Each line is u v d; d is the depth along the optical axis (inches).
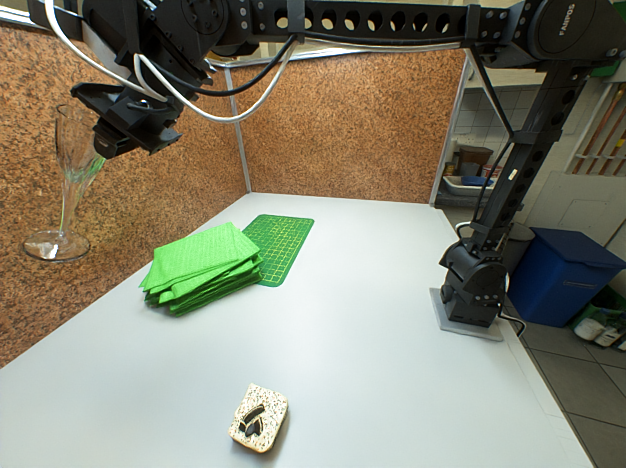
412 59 33.18
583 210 53.66
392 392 15.45
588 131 49.43
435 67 32.85
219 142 42.15
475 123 55.21
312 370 17.03
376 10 9.28
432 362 17.09
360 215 40.22
